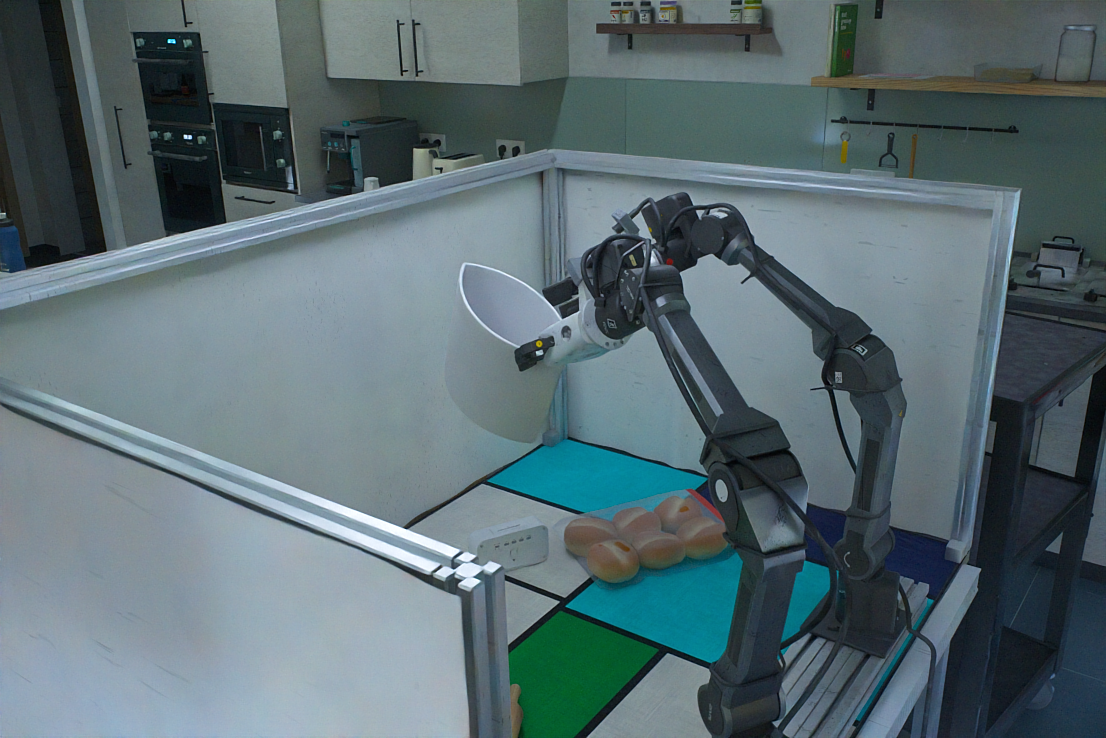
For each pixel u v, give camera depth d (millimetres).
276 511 638
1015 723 2615
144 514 724
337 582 611
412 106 5048
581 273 1257
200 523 683
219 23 4826
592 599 1652
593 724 1372
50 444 774
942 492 1780
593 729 1362
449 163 4532
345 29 4689
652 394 2082
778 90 3895
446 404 1926
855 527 1416
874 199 1690
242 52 4790
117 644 811
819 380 1847
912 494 1809
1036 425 3110
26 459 810
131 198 5734
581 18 4328
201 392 1464
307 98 4800
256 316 1516
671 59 4134
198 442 1476
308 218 1526
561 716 1388
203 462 707
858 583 1448
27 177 7528
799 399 1887
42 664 929
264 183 4985
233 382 1509
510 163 1891
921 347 1716
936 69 3539
